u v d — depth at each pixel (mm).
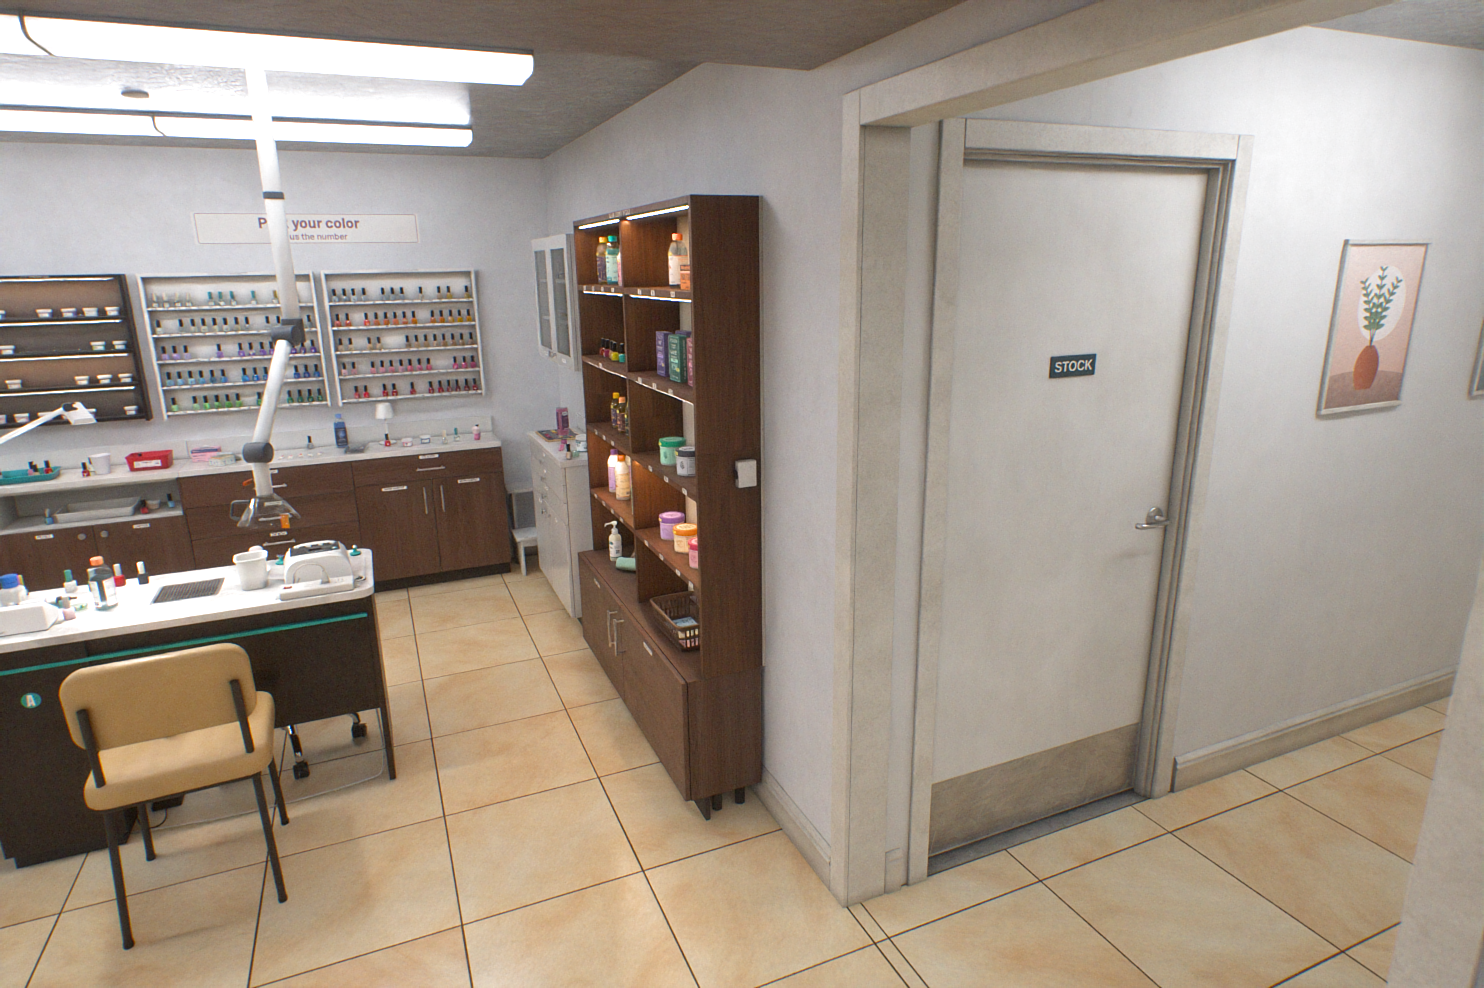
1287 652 3010
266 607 2712
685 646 2890
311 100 3135
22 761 2562
